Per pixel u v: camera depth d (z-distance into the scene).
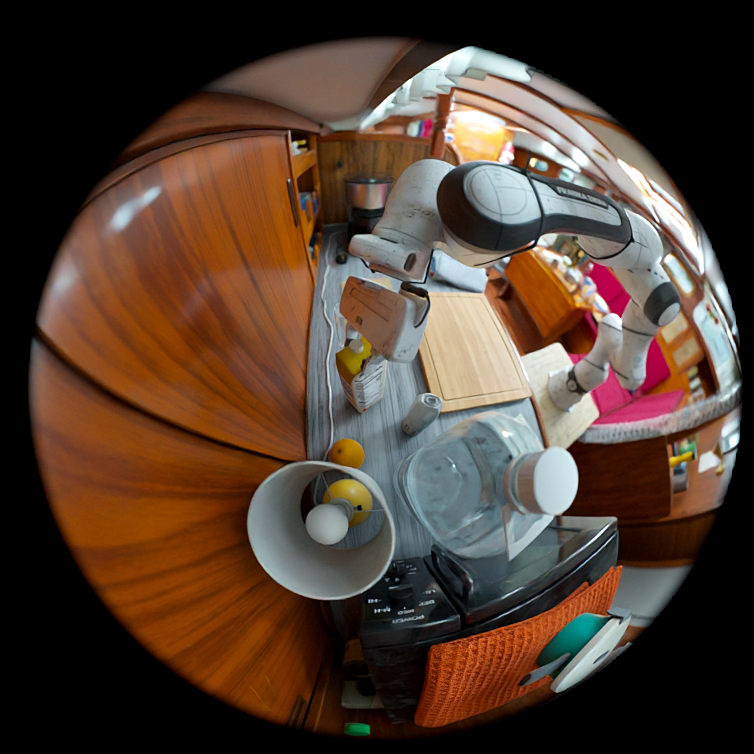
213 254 0.134
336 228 0.818
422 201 0.183
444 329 0.567
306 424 0.444
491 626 0.119
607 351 0.411
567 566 0.146
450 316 0.591
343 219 0.794
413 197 0.181
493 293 2.051
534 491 0.106
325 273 0.681
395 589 0.198
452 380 0.502
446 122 0.344
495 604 0.136
